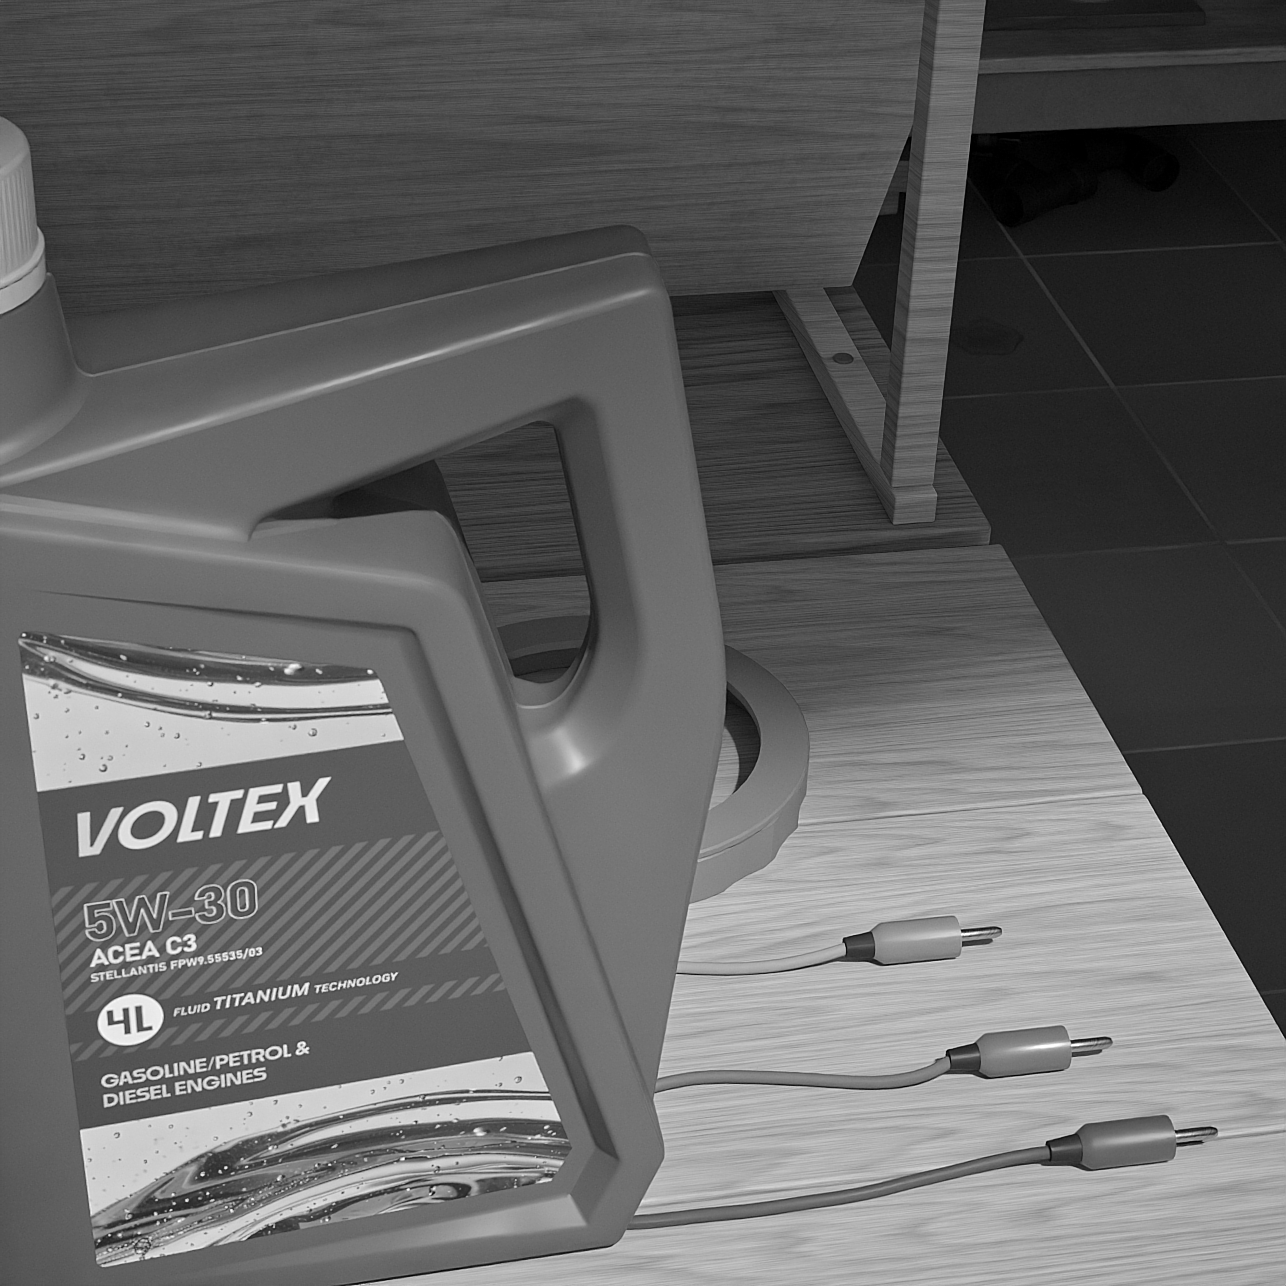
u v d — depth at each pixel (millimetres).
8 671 563
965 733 891
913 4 960
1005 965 795
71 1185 643
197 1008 625
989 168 3224
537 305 568
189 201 1005
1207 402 2766
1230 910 2094
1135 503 2595
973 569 974
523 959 645
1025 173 3114
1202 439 2702
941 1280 693
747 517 998
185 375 568
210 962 619
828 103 1008
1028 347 2851
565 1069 668
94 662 568
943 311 958
